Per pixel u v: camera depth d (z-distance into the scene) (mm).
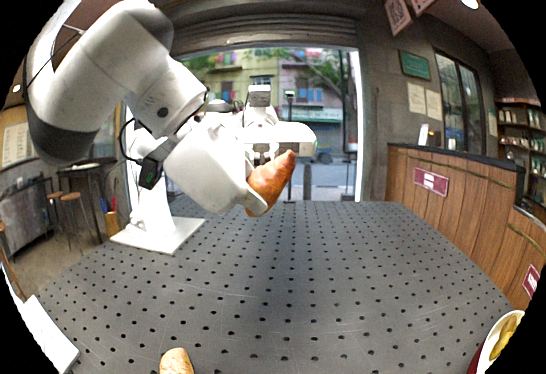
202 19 1531
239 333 336
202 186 182
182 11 1360
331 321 362
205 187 182
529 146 757
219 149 225
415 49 1497
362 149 1827
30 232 1228
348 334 319
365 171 1805
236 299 439
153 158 247
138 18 94
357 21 1466
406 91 1641
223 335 326
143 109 196
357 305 399
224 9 1399
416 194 1279
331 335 323
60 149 108
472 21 751
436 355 188
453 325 240
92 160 2131
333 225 862
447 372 127
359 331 321
